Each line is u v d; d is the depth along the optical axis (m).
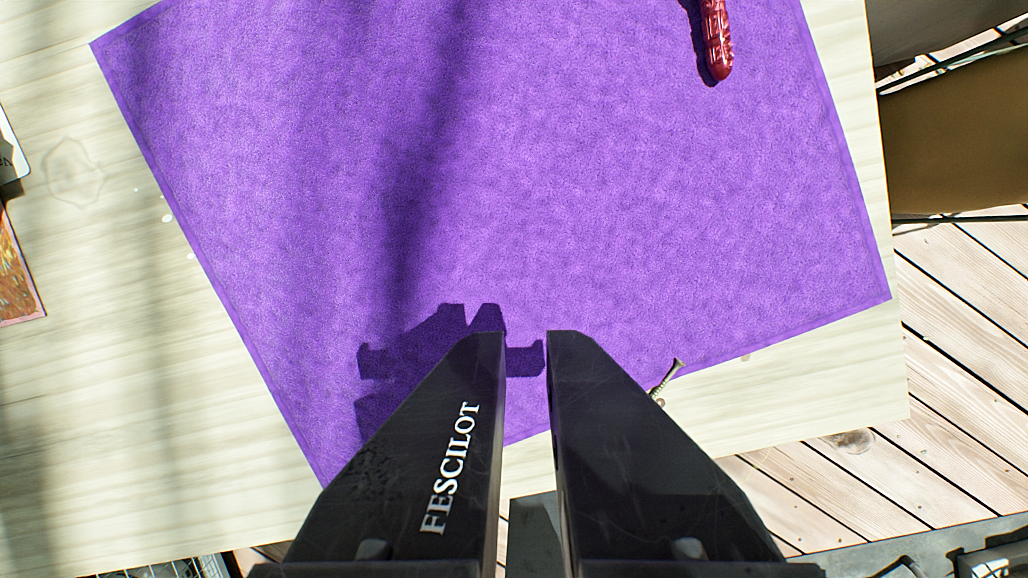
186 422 0.296
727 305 0.262
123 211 0.274
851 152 0.250
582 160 0.253
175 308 0.283
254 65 0.252
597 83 0.246
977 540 1.111
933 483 1.095
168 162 0.264
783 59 0.240
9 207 0.277
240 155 0.261
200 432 0.297
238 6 0.248
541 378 0.275
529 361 0.274
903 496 1.105
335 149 0.258
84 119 0.266
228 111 0.257
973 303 1.019
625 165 0.252
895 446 1.129
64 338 0.290
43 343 0.292
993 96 0.683
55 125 0.268
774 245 0.256
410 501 0.064
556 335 0.113
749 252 0.257
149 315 0.285
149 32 0.252
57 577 0.322
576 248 0.261
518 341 0.272
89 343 0.290
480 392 0.090
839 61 0.242
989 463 1.080
